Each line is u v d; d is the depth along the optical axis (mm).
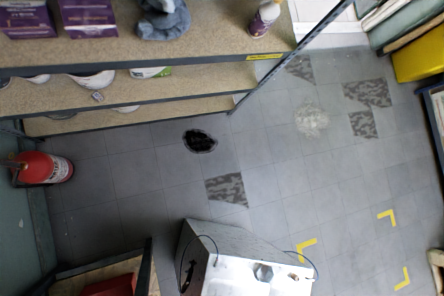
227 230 1433
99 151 1468
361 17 2217
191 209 1607
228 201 1693
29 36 625
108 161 1478
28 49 634
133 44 720
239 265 824
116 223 1458
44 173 1077
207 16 806
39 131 1272
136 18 731
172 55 754
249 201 1743
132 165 1519
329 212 1952
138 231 1491
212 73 1197
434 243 2292
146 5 695
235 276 816
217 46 806
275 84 1913
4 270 943
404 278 2131
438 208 2359
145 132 1564
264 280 853
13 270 995
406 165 2280
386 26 2118
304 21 2071
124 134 1523
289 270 881
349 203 2024
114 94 1043
